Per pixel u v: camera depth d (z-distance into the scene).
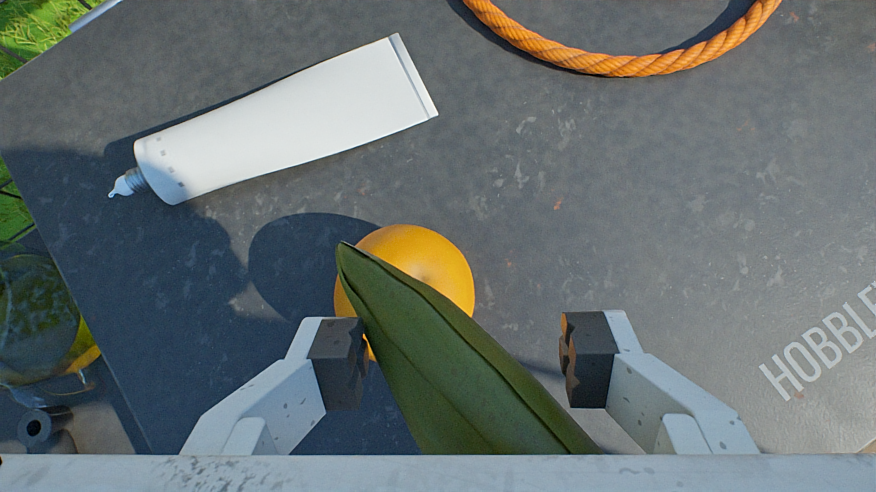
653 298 0.260
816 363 0.247
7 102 0.311
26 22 1.951
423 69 0.293
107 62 0.310
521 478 0.069
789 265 0.257
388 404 0.261
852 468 0.067
